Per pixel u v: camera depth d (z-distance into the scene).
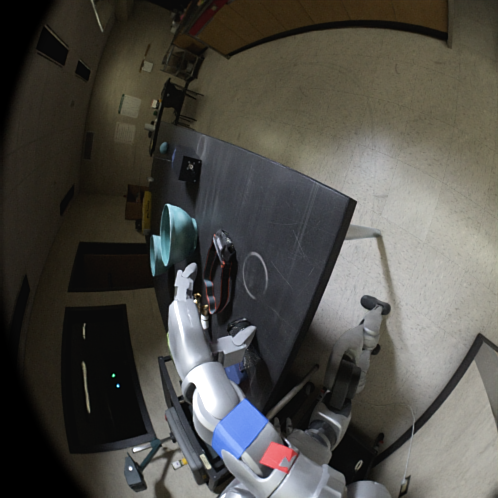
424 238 0.829
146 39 2.390
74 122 1.365
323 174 1.257
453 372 0.616
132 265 2.430
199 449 0.536
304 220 0.281
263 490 0.074
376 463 0.738
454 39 0.570
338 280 1.163
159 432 0.766
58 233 1.206
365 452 0.742
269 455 0.098
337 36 1.165
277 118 1.564
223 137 2.187
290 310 0.293
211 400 0.122
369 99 1.032
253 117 1.795
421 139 0.831
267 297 0.328
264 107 1.689
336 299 1.165
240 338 0.225
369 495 0.070
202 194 0.524
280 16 1.215
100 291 1.350
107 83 2.095
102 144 2.550
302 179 0.286
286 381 1.195
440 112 0.736
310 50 1.341
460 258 0.682
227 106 2.191
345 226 0.259
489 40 0.361
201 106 2.877
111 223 2.416
